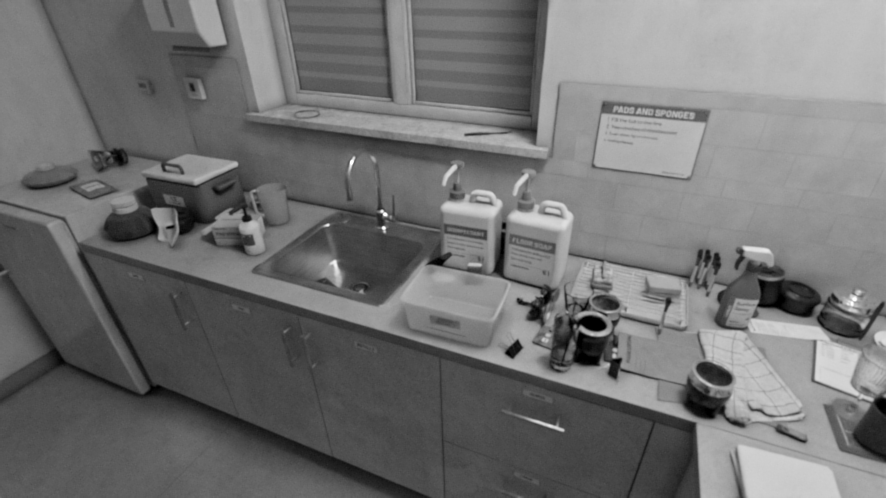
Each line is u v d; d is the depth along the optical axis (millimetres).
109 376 2220
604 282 1388
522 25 1511
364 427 1599
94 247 1704
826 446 967
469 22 1571
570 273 1537
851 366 1159
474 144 1543
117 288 1800
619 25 1237
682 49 1209
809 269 1355
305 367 1551
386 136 1663
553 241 1347
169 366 1982
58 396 2229
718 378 1050
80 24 2032
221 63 1825
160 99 2074
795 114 1179
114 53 2040
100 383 2300
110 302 1950
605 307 1292
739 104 1216
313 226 1829
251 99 1867
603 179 1460
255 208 1845
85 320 1986
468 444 1407
